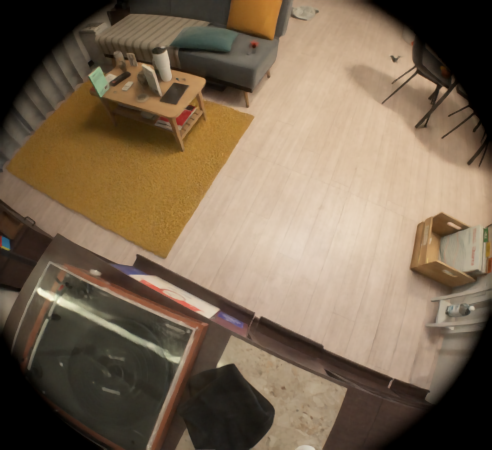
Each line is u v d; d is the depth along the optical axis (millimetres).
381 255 1472
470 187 1687
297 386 451
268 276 1421
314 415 429
